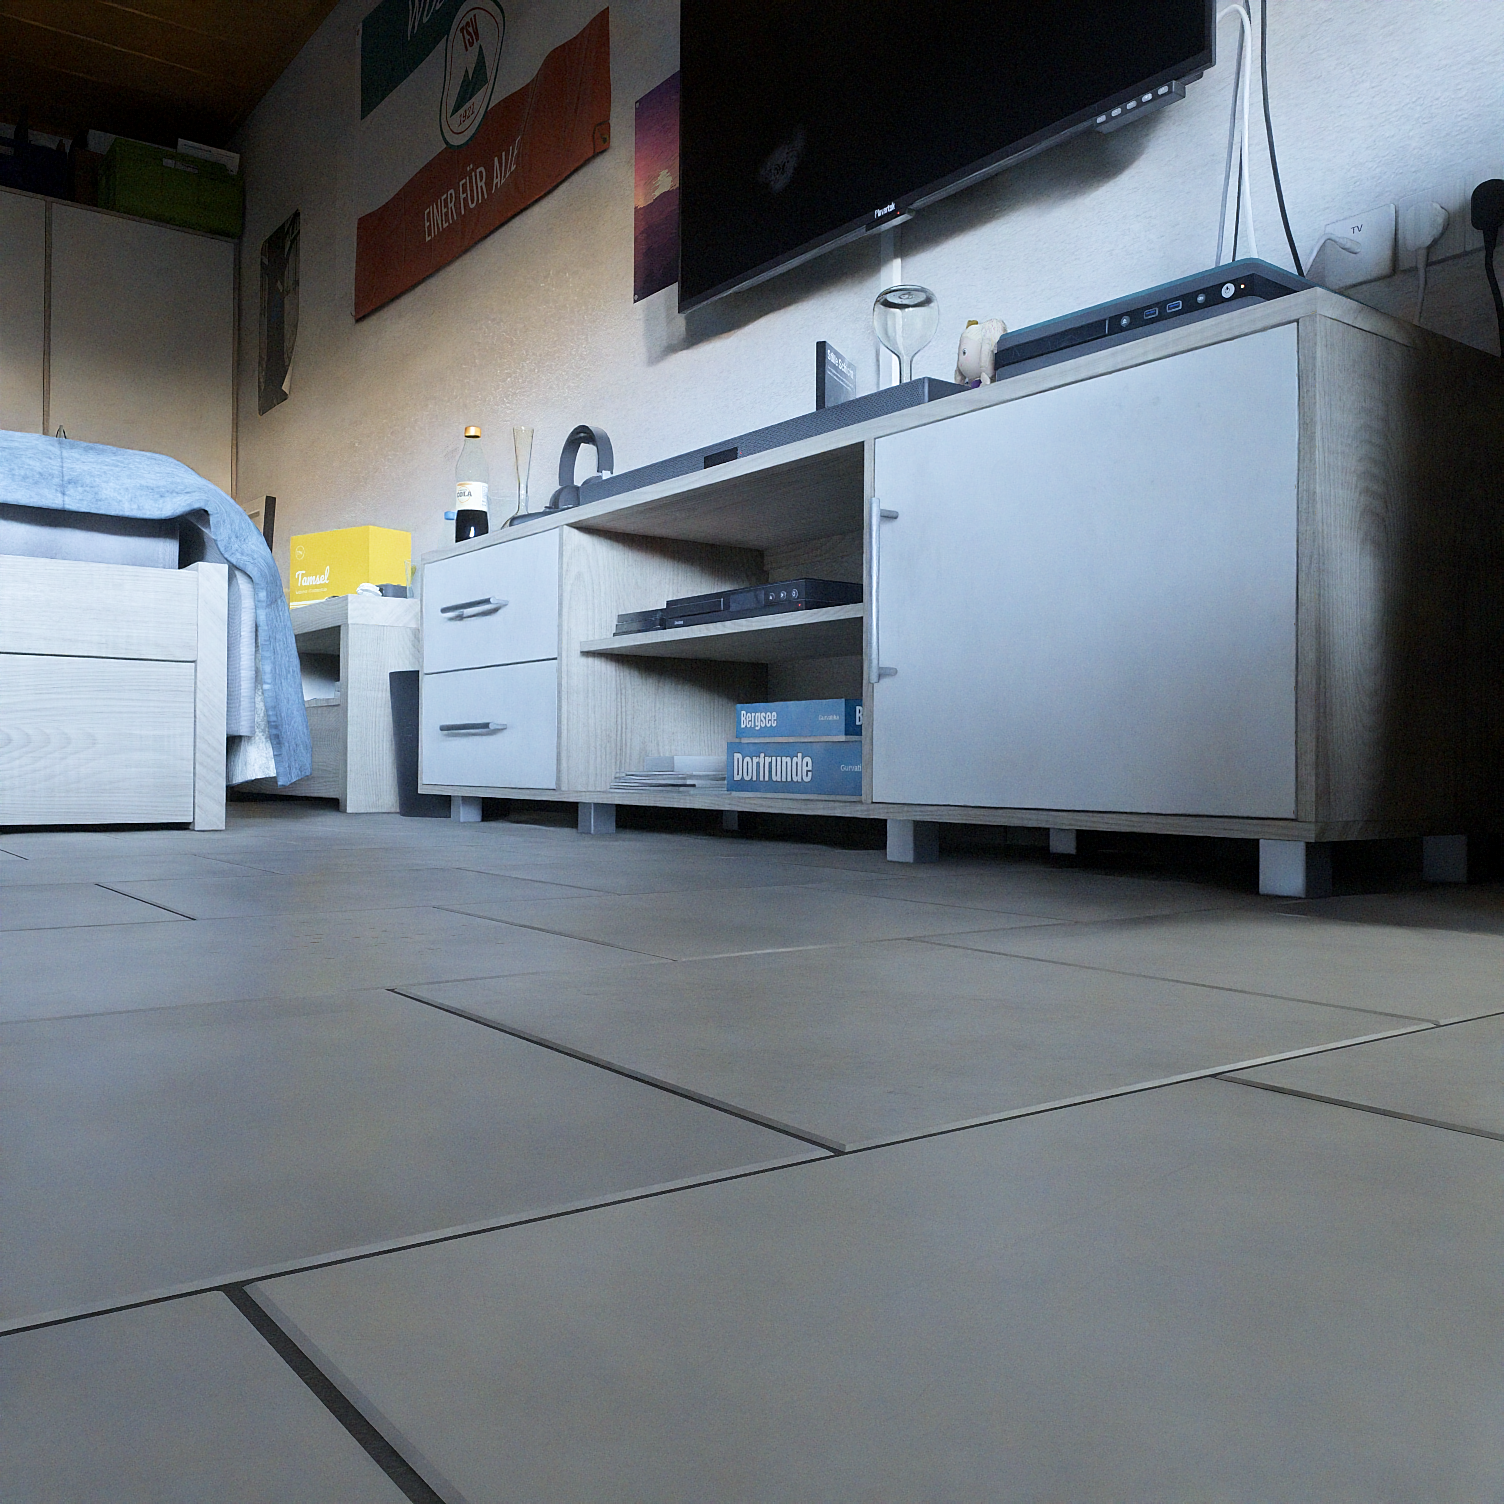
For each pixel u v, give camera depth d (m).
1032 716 1.336
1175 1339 0.264
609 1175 0.367
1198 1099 0.456
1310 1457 0.219
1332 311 1.112
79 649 1.992
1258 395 1.141
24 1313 0.272
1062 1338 0.264
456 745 2.411
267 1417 0.230
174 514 2.009
